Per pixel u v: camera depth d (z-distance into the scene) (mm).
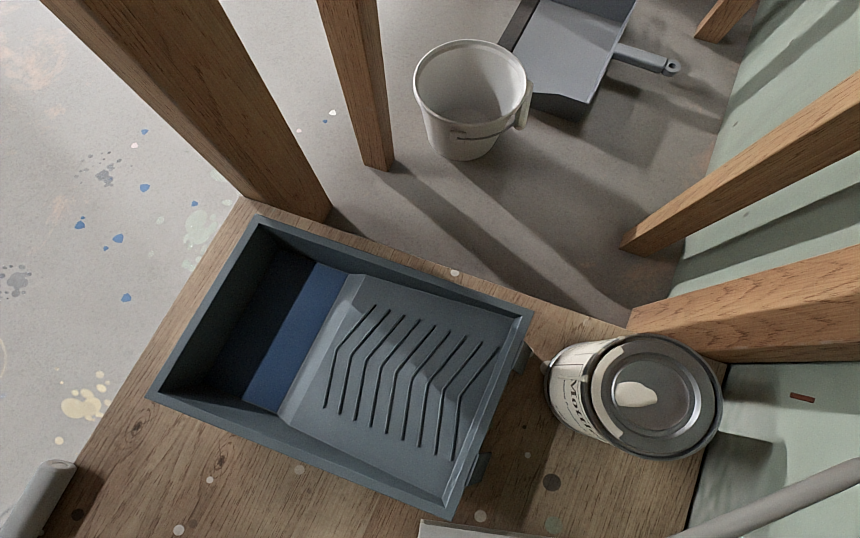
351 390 455
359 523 441
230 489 449
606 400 355
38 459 641
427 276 459
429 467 423
